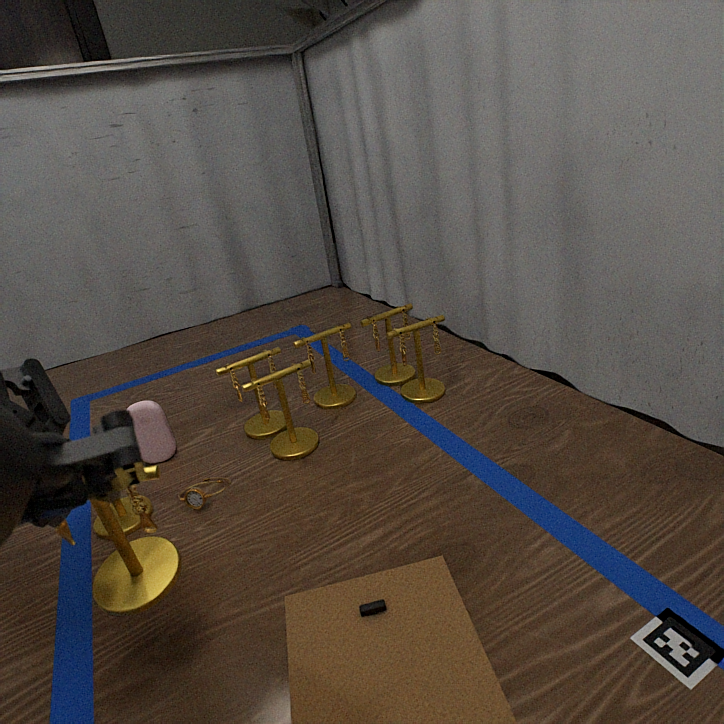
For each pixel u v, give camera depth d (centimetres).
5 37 152.0
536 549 46.6
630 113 51.9
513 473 56.9
